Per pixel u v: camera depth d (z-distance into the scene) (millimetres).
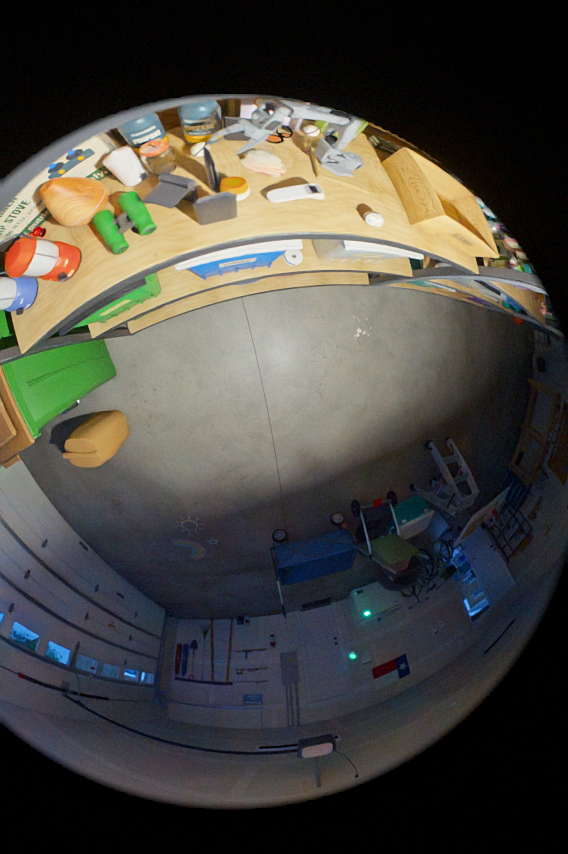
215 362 1421
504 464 1894
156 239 311
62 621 1639
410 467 1885
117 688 1743
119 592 3035
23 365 578
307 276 1002
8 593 1108
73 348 931
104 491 2091
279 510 2174
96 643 1983
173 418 1647
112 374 1349
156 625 3611
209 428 1691
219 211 248
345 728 920
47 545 1990
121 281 372
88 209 185
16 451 629
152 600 3873
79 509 2294
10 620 934
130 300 621
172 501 2124
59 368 817
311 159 141
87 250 297
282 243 407
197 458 1842
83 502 2214
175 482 1988
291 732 1331
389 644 2529
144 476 1960
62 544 2255
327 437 1716
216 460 1850
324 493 2053
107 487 2057
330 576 3138
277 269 676
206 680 3030
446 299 909
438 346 1178
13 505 1631
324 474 1923
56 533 2212
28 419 598
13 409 528
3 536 1357
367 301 1110
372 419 1611
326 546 1921
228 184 203
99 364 1190
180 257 356
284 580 2171
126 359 1390
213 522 2282
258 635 3883
